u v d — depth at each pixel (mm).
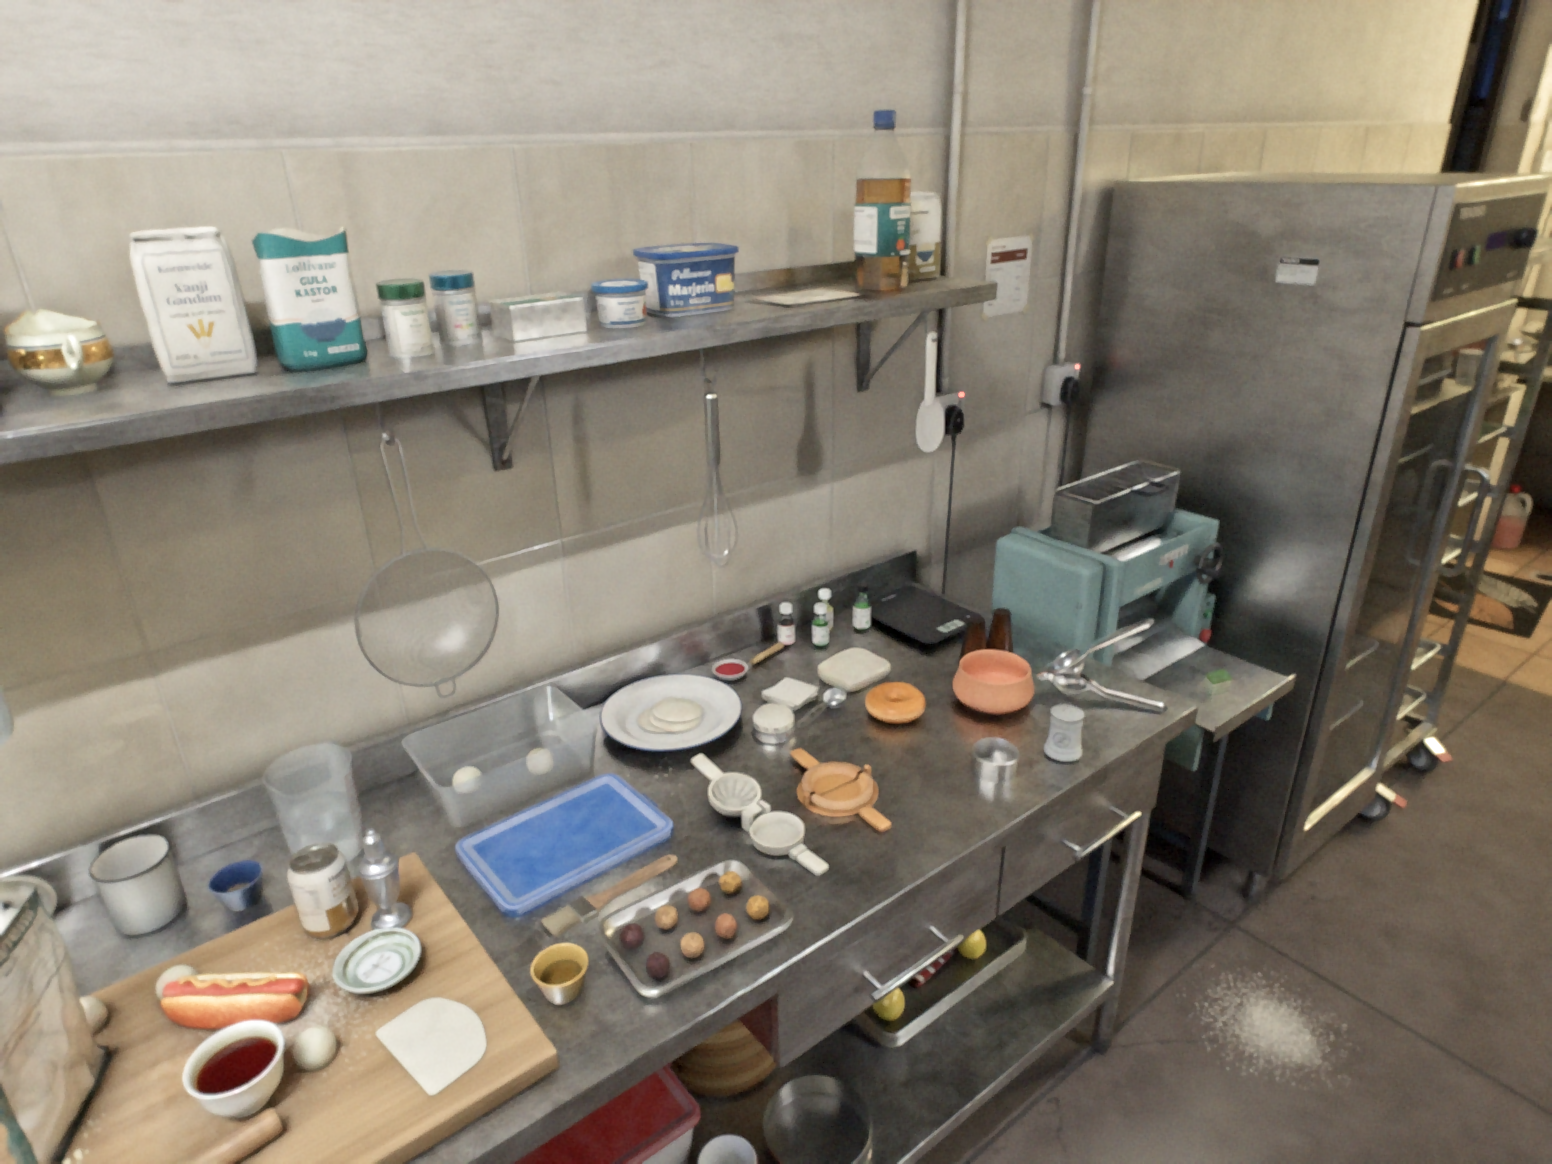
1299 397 1969
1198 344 2107
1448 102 3133
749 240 1650
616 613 1725
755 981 1141
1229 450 2117
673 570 1773
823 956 1209
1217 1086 1946
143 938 1228
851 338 1862
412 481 1422
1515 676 3366
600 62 1404
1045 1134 1861
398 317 1174
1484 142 4008
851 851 1347
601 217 1473
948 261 1934
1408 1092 1924
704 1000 1118
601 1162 1432
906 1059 1766
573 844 1358
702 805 1448
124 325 1149
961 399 2053
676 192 1538
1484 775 2857
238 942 1180
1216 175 2263
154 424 986
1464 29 3041
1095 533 1947
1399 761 2930
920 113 1800
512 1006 1082
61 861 1261
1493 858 2533
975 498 2255
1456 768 2892
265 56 1156
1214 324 2067
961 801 1443
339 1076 1005
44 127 1054
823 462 1920
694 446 1715
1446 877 2473
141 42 1082
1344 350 1878
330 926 1167
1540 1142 1823
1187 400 2162
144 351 1166
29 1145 895
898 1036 1764
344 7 1190
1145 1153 1822
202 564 1283
